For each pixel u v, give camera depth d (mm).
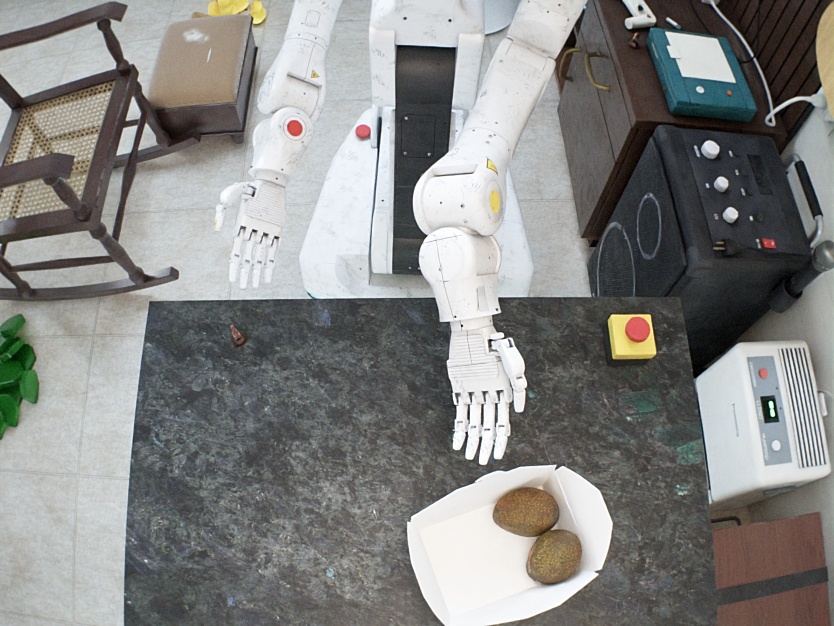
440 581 915
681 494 969
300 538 937
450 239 797
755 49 1439
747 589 1133
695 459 991
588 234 1875
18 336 1821
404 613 898
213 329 1062
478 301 811
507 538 943
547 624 893
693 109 1365
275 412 1011
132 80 1658
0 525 1591
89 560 1574
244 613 890
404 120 1247
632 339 991
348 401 1020
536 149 2113
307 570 919
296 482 969
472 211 787
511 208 1574
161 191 2027
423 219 828
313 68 1054
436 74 1163
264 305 1080
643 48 1478
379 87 1177
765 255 1196
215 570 913
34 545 1578
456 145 866
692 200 1241
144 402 1010
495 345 822
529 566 884
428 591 806
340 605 900
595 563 852
